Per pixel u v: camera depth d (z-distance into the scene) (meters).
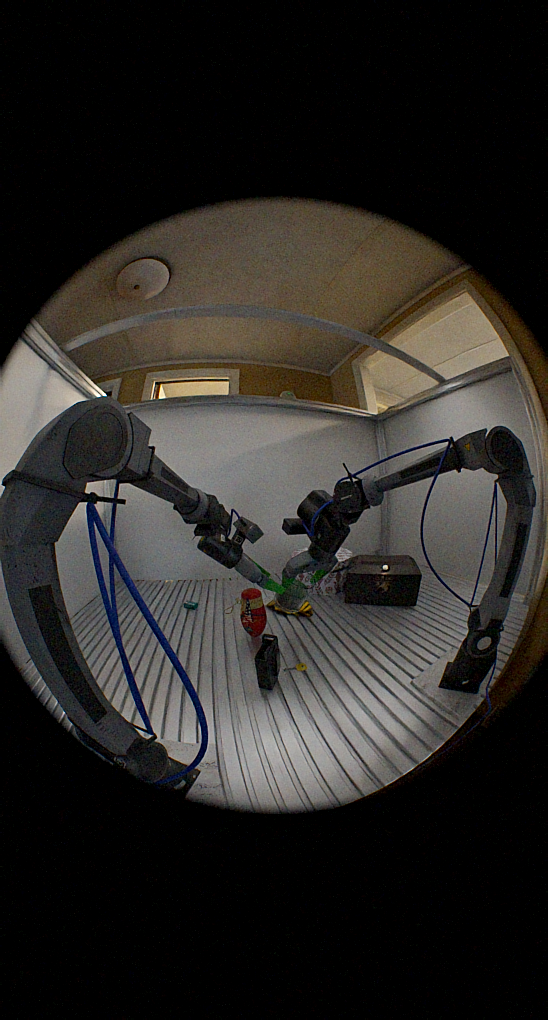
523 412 0.249
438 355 0.964
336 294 0.664
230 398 0.840
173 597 0.660
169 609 0.569
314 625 0.516
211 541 0.381
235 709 0.224
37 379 0.176
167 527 0.817
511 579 0.131
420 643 0.329
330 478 1.006
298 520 0.442
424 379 1.381
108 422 0.099
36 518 0.051
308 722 0.193
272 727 0.192
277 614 0.578
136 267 0.244
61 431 0.062
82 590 0.455
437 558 0.730
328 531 0.365
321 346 1.195
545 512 0.204
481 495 0.508
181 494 0.258
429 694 0.168
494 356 0.599
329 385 1.578
